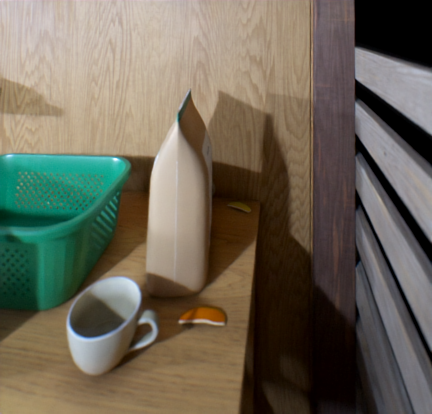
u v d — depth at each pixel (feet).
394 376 1.502
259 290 2.490
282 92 2.531
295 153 2.498
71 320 1.319
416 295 1.225
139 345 1.309
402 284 1.362
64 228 1.505
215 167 2.576
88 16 2.779
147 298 1.619
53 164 2.277
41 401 1.180
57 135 2.770
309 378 2.419
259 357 2.468
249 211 2.355
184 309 1.558
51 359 1.326
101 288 1.464
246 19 2.594
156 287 1.617
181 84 2.643
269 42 2.561
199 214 1.653
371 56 1.833
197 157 1.684
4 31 2.880
